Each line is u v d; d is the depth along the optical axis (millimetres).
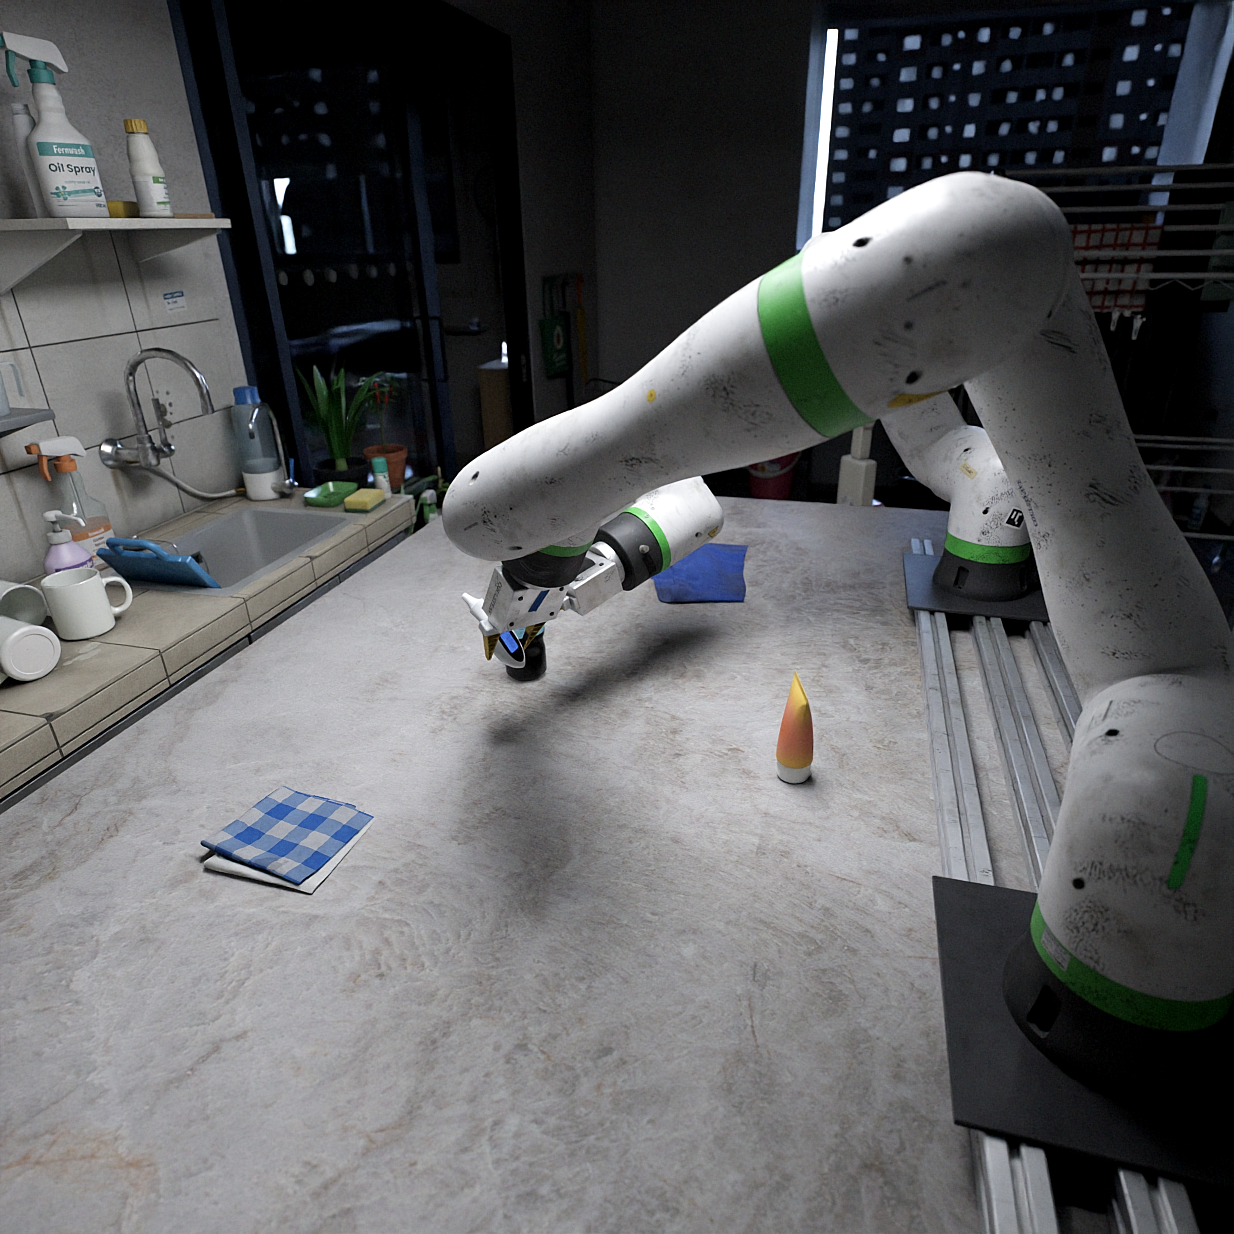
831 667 1258
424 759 1058
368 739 1101
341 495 1909
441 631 1394
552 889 846
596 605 1099
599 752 1065
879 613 1429
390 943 785
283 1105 641
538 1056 675
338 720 1146
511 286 3690
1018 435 651
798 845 899
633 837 916
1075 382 620
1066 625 689
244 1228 562
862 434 2505
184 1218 569
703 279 4545
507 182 3505
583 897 835
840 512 1931
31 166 1336
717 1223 560
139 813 968
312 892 845
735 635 1362
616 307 4732
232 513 1870
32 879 872
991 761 1033
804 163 4330
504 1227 560
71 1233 561
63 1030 705
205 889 854
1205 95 4416
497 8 3154
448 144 4614
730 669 1258
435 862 885
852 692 1190
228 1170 597
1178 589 638
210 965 765
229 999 731
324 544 1677
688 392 574
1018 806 928
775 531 1819
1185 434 4477
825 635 1356
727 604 1474
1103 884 552
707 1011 711
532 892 842
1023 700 1087
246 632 1450
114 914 825
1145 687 631
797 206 4273
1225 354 4098
